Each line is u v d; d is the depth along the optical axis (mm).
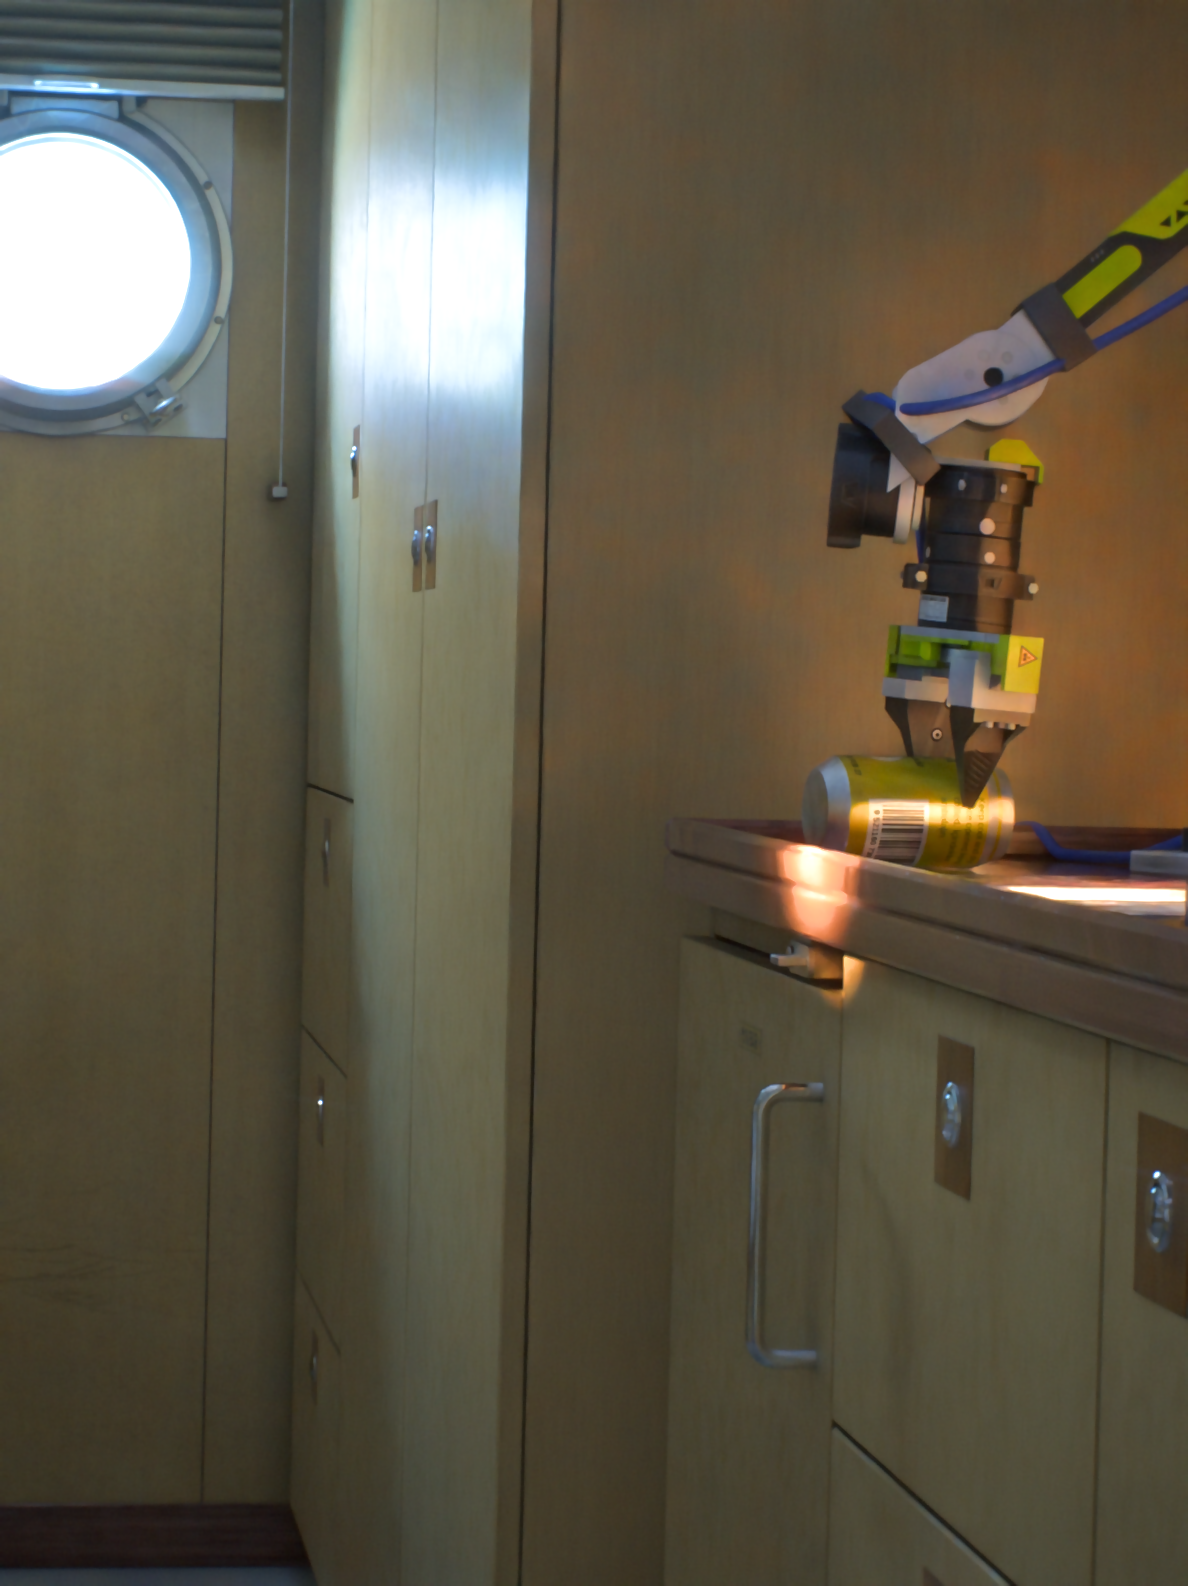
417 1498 3090
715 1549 2388
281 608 4364
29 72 4235
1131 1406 1527
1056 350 2365
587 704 2615
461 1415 2816
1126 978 1516
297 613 4367
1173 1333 1475
